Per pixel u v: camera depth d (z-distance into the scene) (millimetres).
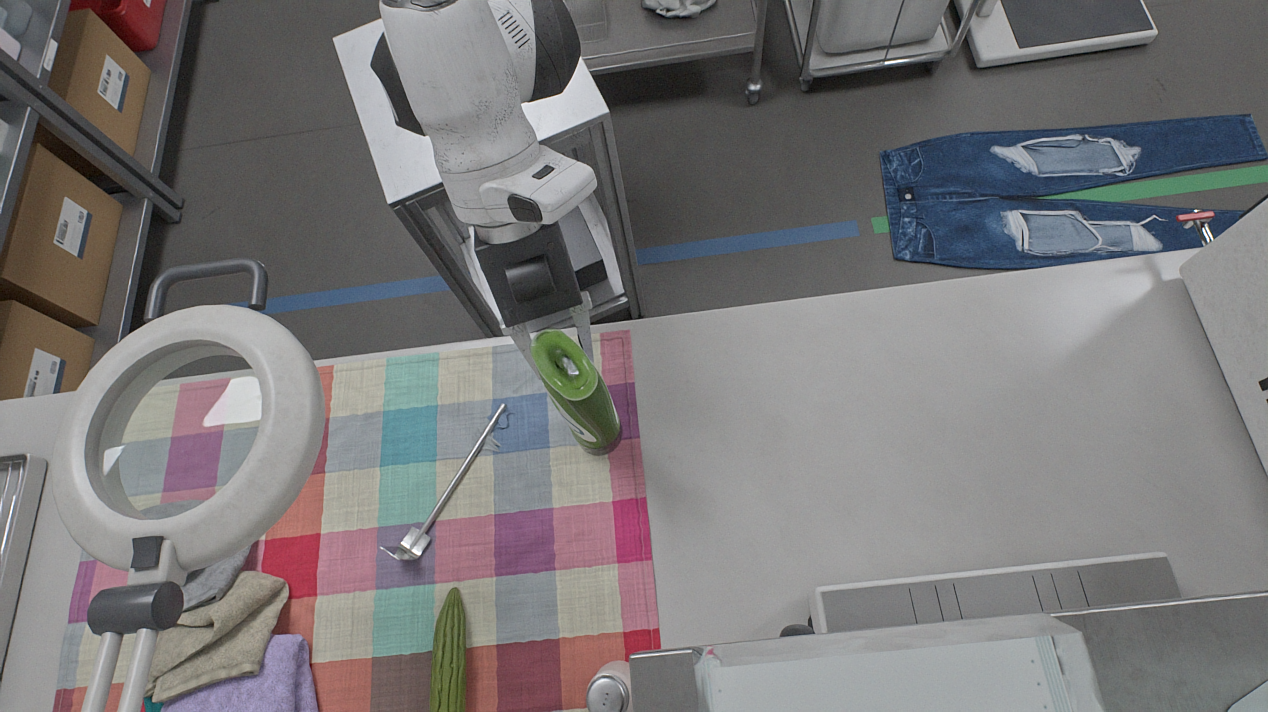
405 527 825
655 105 2137
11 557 838
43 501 886
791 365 851
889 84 2077
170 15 2295
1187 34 2035
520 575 792
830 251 1899
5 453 916
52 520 876
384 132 1169
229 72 2369
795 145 2033
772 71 2139
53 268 1766
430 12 493
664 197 2015
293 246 2084
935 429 806
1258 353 726
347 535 829
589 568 787
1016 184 1905
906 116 2031
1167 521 746
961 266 1836
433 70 510
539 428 853
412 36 500
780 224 1945
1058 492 768
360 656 777
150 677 735
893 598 677
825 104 2075
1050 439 789
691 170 2039
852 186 1965
